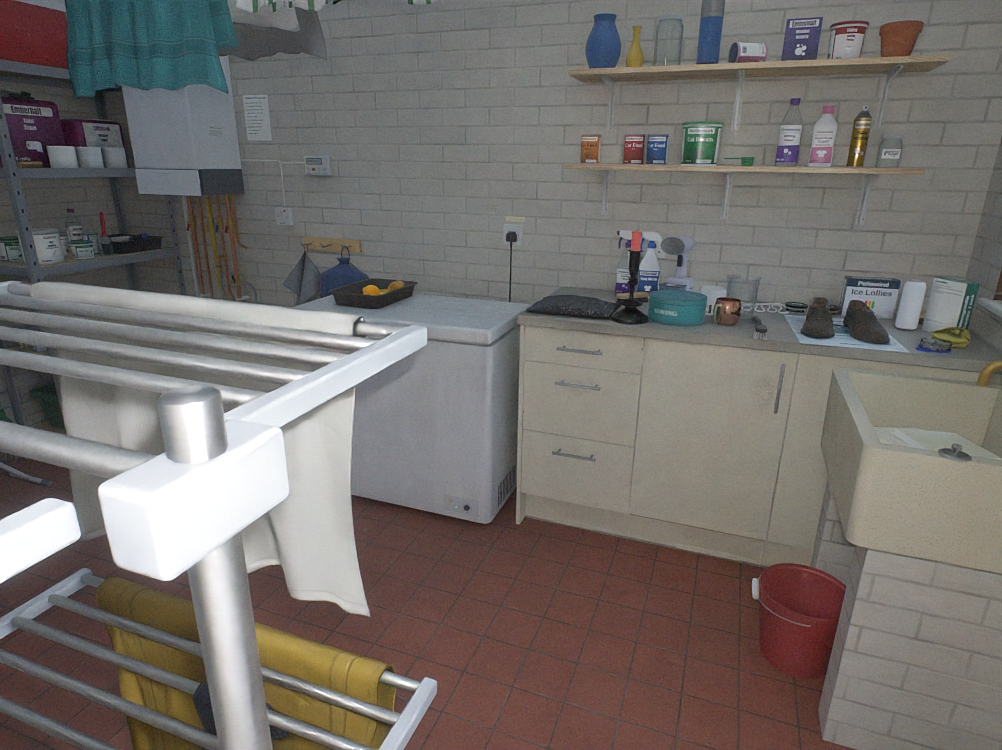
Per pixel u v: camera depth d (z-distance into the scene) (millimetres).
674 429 2195
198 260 3386
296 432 580
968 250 2197
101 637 1924
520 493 2508
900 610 1436
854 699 1544
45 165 2897
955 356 1802
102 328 526
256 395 372
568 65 2481
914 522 1366
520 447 2442
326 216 3090
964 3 2003
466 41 2594
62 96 3164
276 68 2943
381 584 2182
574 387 2283
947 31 2039
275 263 3288
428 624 1996
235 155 3127
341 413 564
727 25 2250
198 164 2922
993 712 1431
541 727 1636
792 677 1806
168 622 752
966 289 1931
